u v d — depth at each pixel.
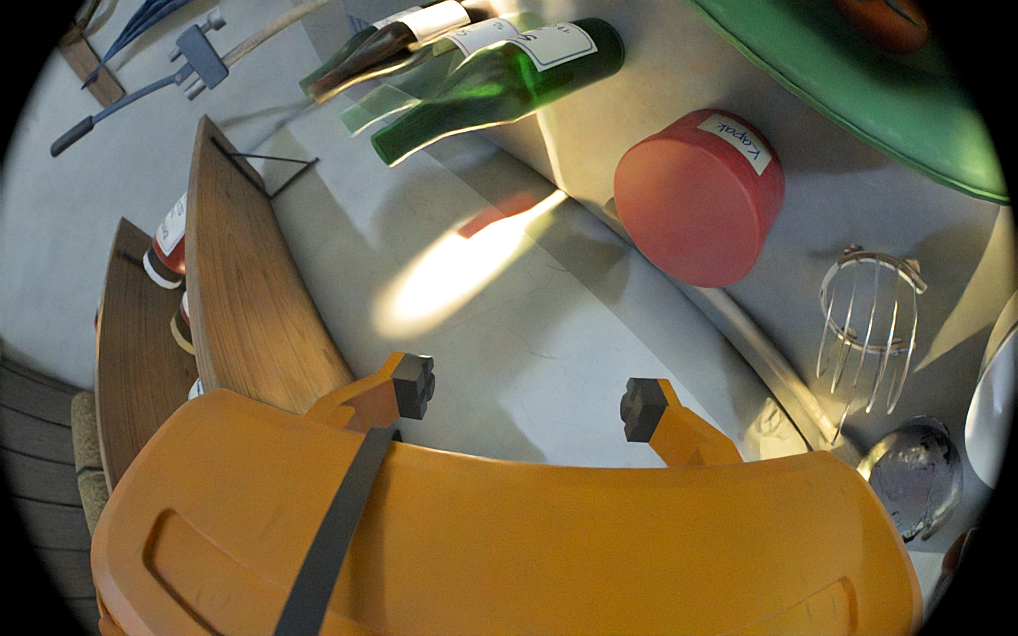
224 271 0.221
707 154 0.144
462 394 0.369
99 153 0.219
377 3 0.365
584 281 0.404
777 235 0.201
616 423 0.340
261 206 0.451
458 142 0.522
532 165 0.466
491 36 0.208
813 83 0.063
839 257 0.150
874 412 0.156
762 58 0.076
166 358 0.336
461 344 0.391
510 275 0.417
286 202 0.529
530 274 0.414
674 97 0.198
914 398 0.098
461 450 0.346
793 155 0.142
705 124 0.161
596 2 0.170
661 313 0.379
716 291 0.302
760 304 0.266
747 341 0.317
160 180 0.449
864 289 0.136
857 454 0.178
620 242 0.419
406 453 0.057
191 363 0.400
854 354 0.169
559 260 0.418
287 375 0.230
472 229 0.448
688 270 0.229
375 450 0.055
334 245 0.469
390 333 0.405
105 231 0.350
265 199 0.502
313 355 0.308
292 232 0.495
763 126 0.149
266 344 0.228
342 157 0.553
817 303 0.194
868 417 0.166
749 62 0.120
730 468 0.052
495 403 0.362
